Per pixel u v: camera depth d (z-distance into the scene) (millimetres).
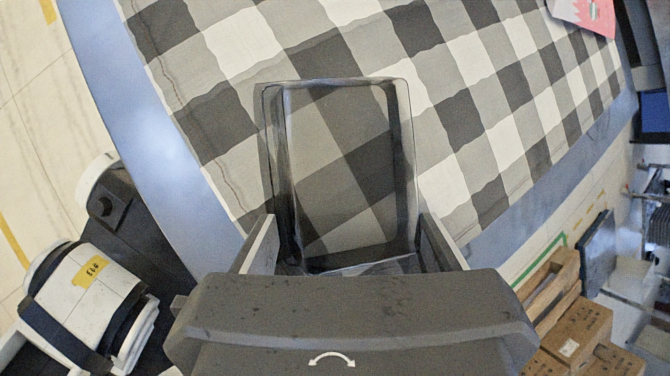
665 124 1182
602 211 1430
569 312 1207
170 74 131
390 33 157
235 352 60
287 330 64
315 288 76
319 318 67
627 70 243
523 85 189
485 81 179
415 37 162
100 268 302
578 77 210
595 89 220
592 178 1346
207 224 147
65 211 717
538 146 200
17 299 675
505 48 181
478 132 182
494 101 183
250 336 62
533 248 1241
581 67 210
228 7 134
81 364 220
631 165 1520
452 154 178
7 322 664
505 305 65
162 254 651
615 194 1469
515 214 202
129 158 132
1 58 570
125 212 610
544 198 211
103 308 272
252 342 61
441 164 177
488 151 186
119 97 126
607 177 1407
